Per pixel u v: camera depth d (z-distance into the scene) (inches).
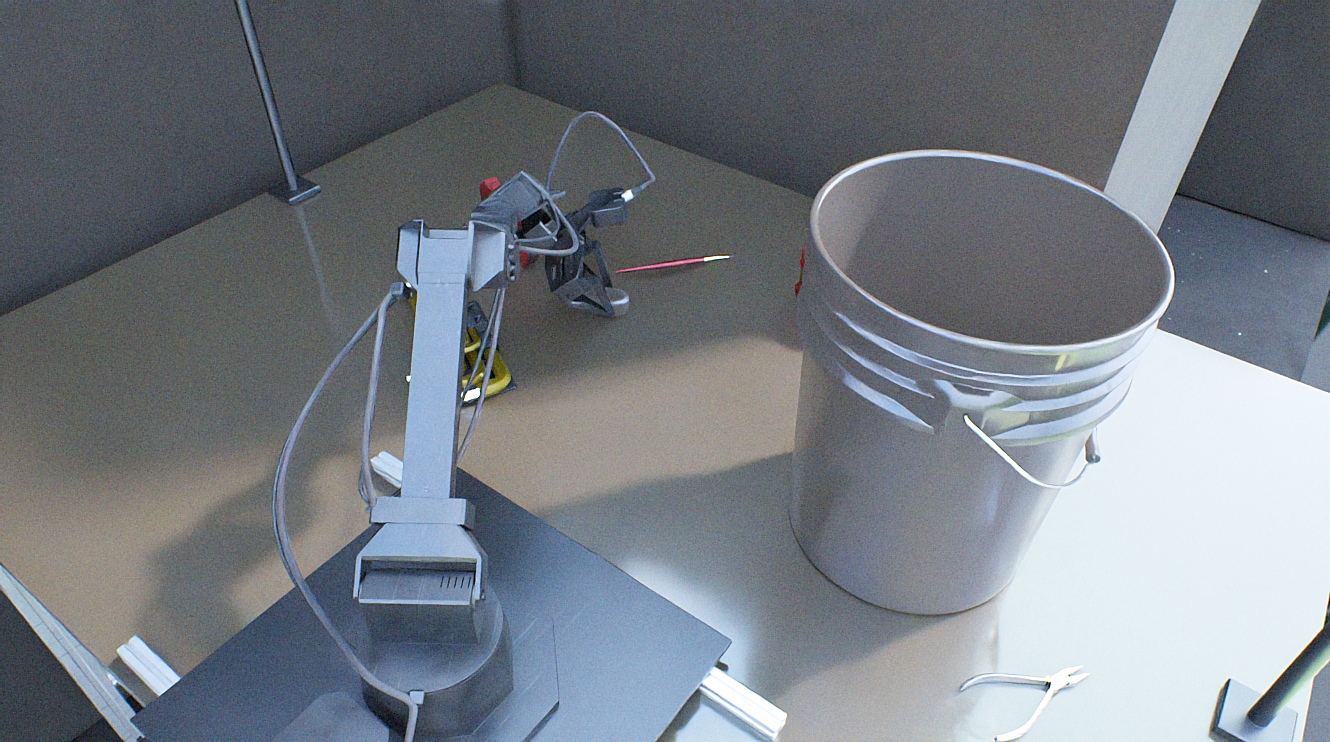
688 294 51.31
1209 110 94.34
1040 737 32.33
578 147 63.78
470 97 69.21
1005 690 33.66
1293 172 122.41
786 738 32.00
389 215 56.43
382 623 28.74
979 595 35.58
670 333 48.66
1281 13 113.95
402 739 30.03
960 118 54.40
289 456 31.28
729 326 49.28
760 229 56.62
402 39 64.71
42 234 50.30
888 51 54.87
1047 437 28.26
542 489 40.20
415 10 64.58
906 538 32.79
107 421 42.37
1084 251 33.61
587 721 31.12
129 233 54.28
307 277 51.33
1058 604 36.59
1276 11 114.14
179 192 55.79
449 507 28.85
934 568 33.63
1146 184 71.02
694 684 32.30
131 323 47.78
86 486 39.40
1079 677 33.86
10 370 44.75
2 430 41.72
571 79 72.07
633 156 63.06
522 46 73.39
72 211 51.09
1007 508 31.39
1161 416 45.13
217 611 34.98
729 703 32.31
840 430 31.73
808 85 59.47
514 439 42.42
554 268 52.76
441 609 28.24
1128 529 39.63
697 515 39.41
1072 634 35.56
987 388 27.17
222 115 56.01
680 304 50.59
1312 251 122.88
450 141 63.86
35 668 61.34
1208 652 35.16
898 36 53.98
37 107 47.54
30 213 49.36
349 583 34.93
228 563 36.66
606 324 49.04
